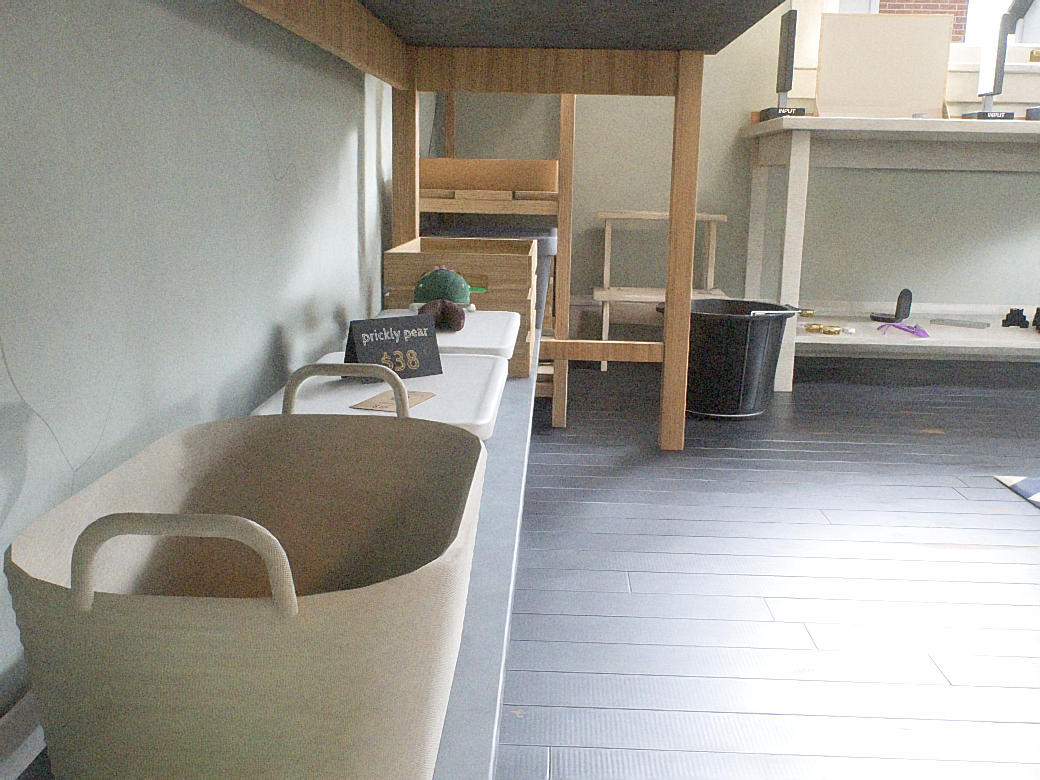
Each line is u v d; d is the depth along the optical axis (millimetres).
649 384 2963
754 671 1247
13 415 768
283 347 1533
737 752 1070
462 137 3409
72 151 850
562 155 2305
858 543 1695
